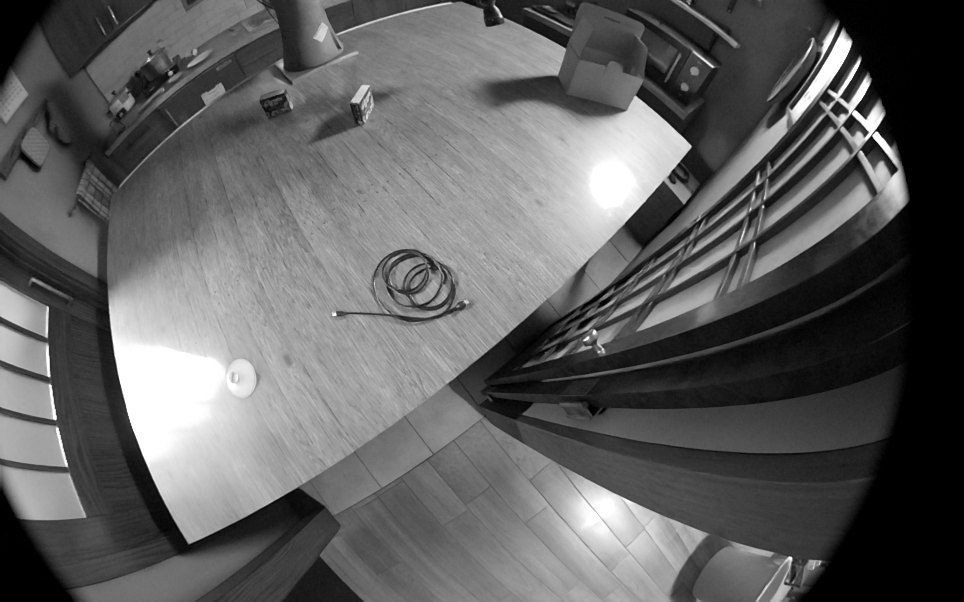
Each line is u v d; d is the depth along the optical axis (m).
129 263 0.558
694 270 0.302
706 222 0.399
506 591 0.923
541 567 0.970
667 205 1.256
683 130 1.163
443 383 0.477
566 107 0.725
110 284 0.535
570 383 0.426
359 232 0.573
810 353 0.061
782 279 0.096
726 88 0.755
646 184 0.633
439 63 0.794
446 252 0.558
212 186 0.632
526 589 0.921
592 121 0.708
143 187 0.660
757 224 0.178
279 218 0.588
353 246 0.562
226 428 0.435
